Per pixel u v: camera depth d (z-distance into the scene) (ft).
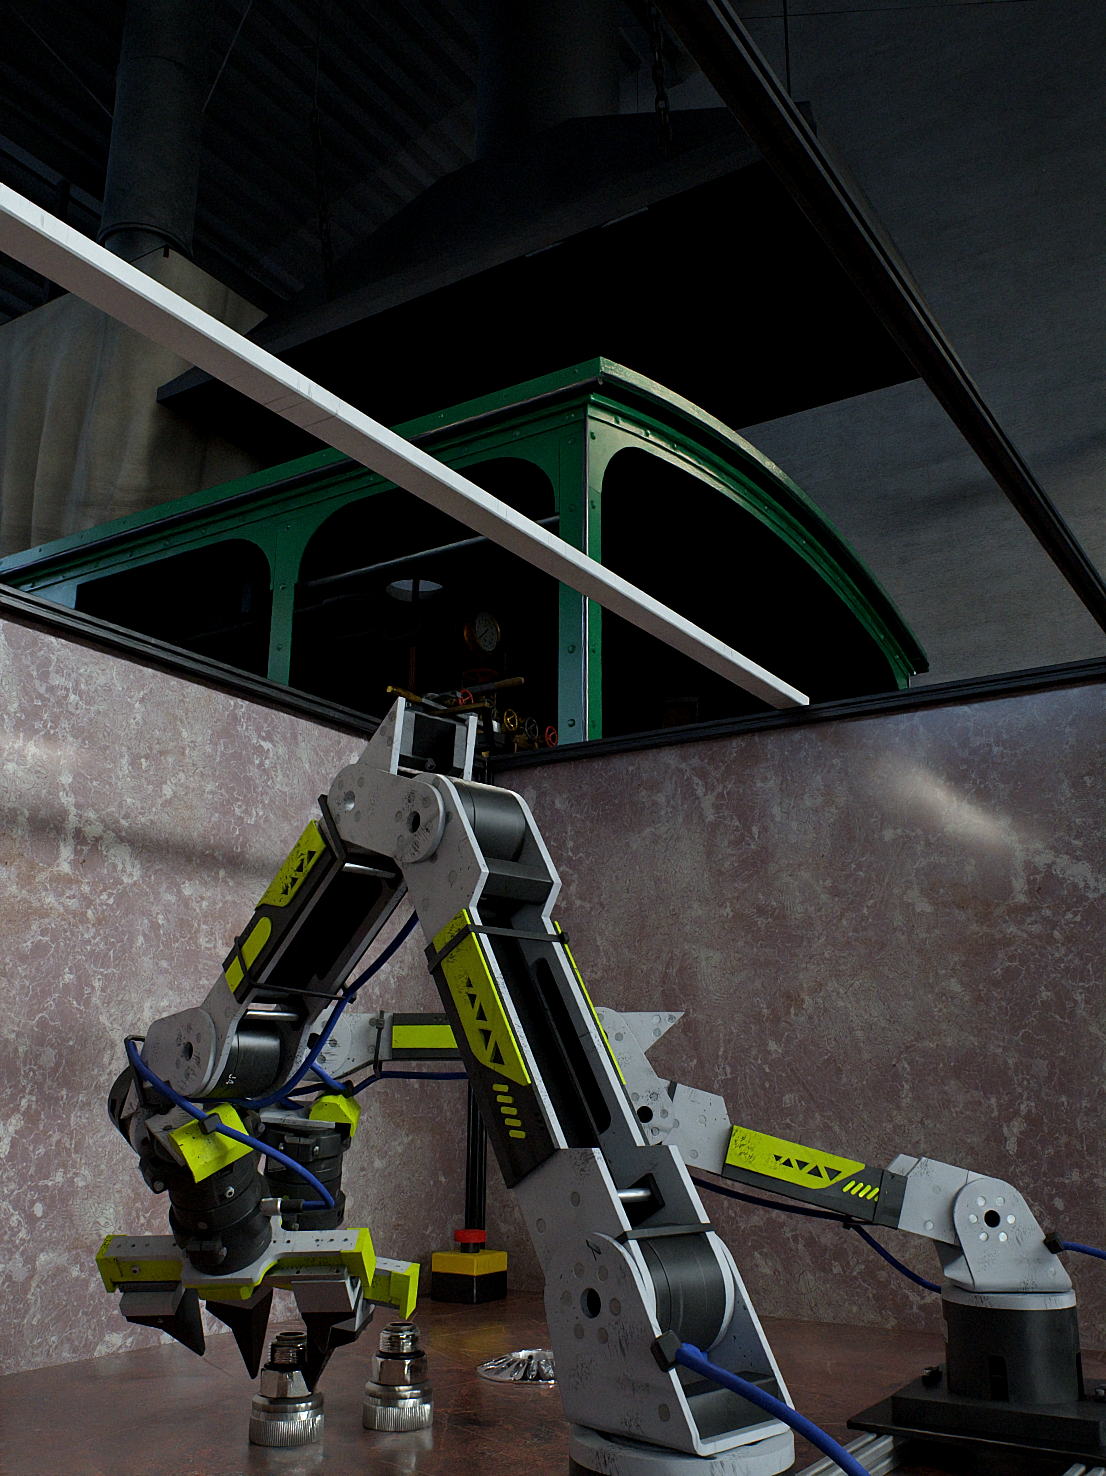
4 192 2.359
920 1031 4.823
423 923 2.247
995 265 24.410
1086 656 21.860
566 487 10.356
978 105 25.388
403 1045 3.099
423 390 19.197
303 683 19.816
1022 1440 2.813
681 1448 1.662
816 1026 5.047
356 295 16.054
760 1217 4.998
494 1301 5.190
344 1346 4.254
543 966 2.287
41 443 17.968
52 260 2.498
